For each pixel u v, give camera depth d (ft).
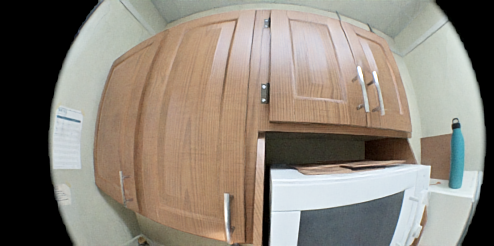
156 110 0.952
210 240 1.857
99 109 0.978
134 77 1.001
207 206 0.905
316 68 0.973
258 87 1.024
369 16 1.878
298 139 1.980
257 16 1.096
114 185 0.911
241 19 1.021
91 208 0.663
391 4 1.061
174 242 1.837
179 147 0.930
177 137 0.936
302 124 1.002
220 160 0.919
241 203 0.896
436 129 1.439
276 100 0.948
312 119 0.938
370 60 1.004
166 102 0.971
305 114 0.941
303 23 1.039
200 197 0.902
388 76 0.980
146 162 0.917
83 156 0.704
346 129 0.998
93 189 0.842
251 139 0.994
